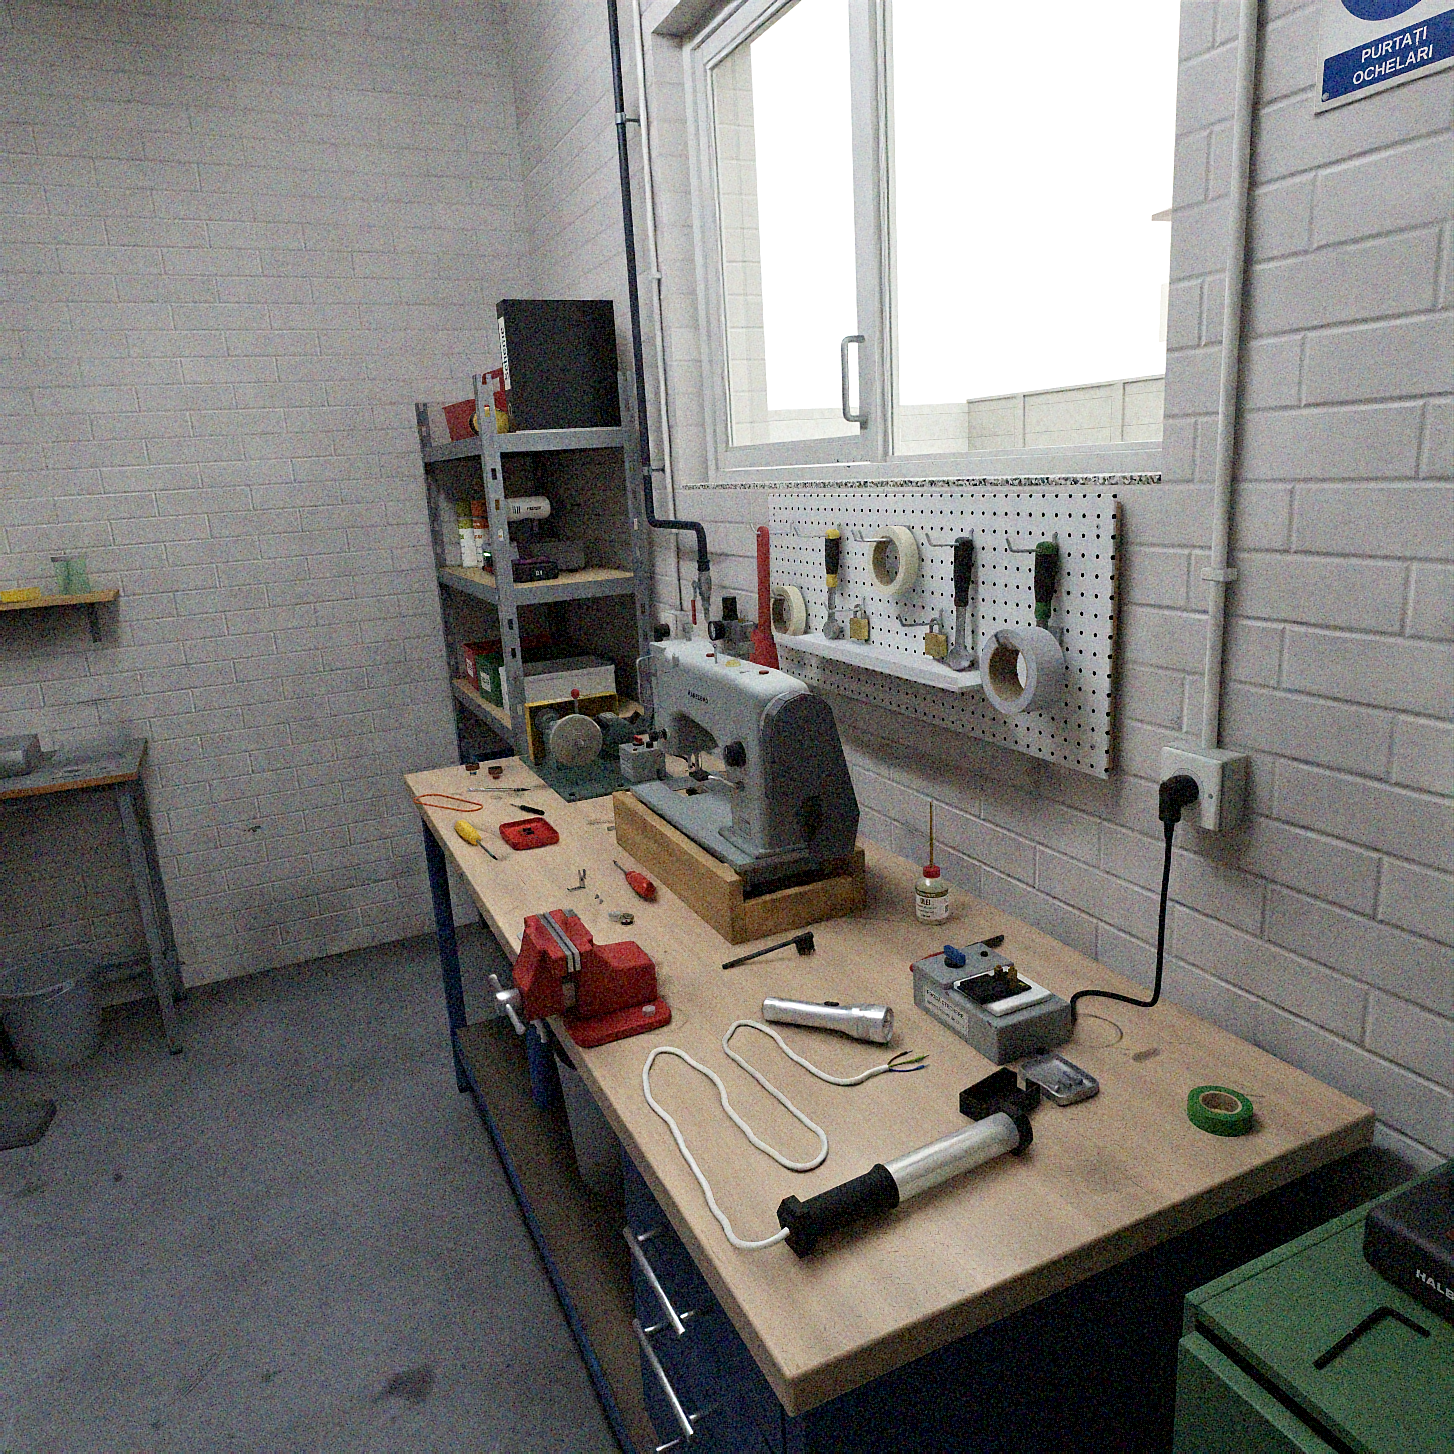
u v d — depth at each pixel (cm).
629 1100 119.3
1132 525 131.4
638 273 262.8
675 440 257.9
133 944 333.3
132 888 330.1
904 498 170.6
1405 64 94.3
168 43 292.1
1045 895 157.6
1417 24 92.9
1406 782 104.7
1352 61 98.4
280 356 318.7
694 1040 131.0
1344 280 102.6
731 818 177.1
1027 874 160.7
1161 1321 112.6
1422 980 106.4
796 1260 94.0
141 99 292.0
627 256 252.0
